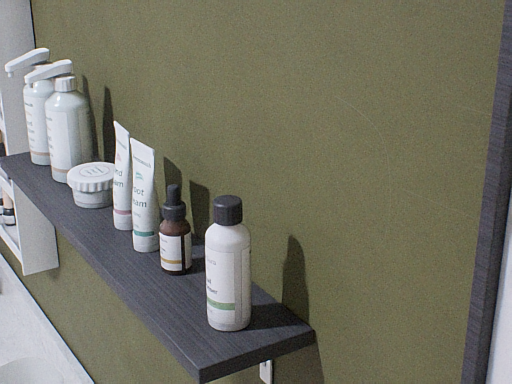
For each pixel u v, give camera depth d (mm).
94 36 1119
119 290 862
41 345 1696
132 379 1295
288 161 758
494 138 513
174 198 850
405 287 648
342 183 692
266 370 874
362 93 643
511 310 547
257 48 763
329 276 740
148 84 996
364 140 653
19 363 1685
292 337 769
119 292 864
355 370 736
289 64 723
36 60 1126
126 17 1011
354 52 641
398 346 673
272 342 759
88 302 1414
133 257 915
